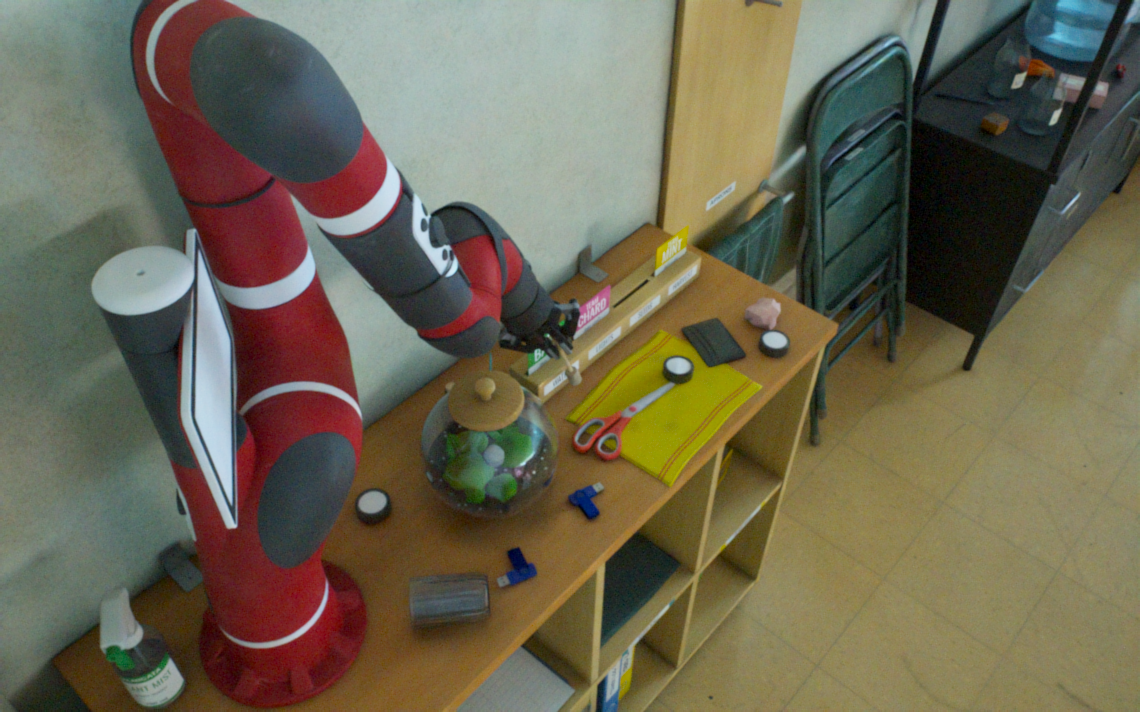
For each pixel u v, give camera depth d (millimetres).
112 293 806
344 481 1026
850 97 2244
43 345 1005
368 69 1152
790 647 2246
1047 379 2838
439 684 1212
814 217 2223
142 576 1289
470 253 1145
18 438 1038
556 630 1637
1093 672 2208
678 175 1826
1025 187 2428
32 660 1213
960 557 2416
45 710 1275
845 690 2174
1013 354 2908
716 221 2054
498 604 1290
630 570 1820
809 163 2154
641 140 1699
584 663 1631
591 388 1559
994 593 2347
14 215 914
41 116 887
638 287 1667
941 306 2798
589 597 1473
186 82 797
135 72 877
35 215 929
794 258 2582
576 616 1547
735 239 1992
